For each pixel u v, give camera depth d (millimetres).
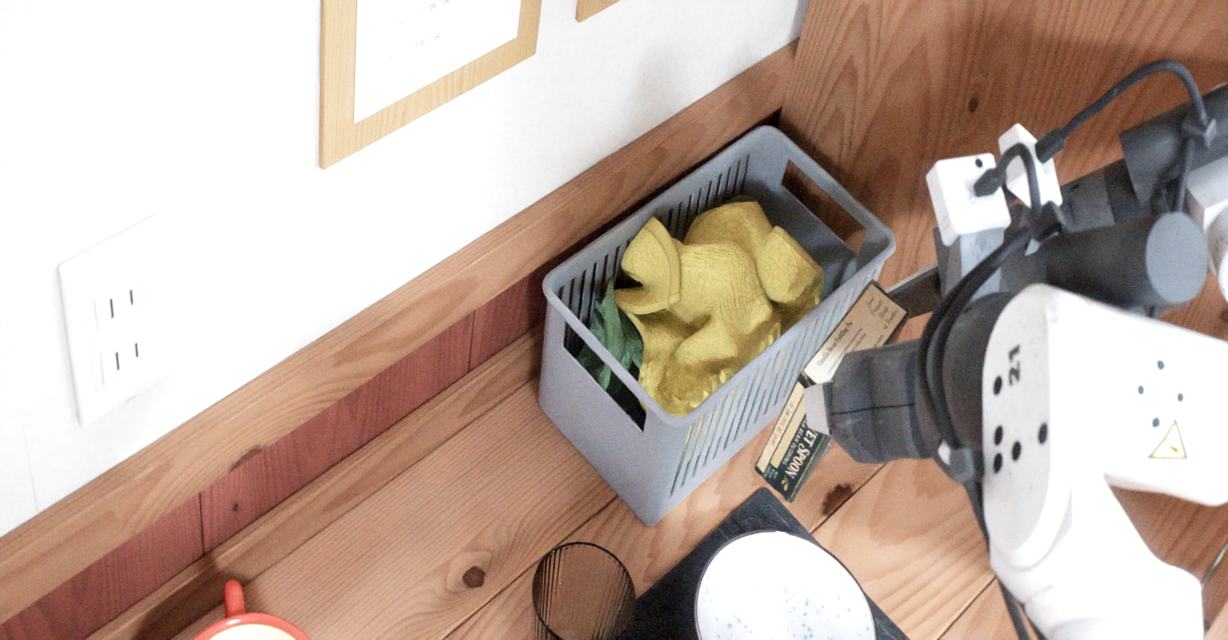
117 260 886
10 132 788
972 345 745
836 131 1376
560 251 1250
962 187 794
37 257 848
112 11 796
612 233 1266
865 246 1349
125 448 994
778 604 1218
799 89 1393
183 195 909
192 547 1097
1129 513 1275
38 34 769
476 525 1224
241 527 1131
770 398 1299
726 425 1243
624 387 1306
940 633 1238
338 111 965
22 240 833
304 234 1016
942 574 1274
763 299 1286
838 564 1195
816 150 1404
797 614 1216
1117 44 1124
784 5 1356
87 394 928
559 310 1205
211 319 990
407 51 983
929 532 1299
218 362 1019
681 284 1264
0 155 791
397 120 1015
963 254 791
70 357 904
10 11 749
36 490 950
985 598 1266
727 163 1361
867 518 1297
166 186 895
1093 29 1135
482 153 1123
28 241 837
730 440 1274
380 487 1233
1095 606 628
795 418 954
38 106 793
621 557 1229
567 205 1219
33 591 971
